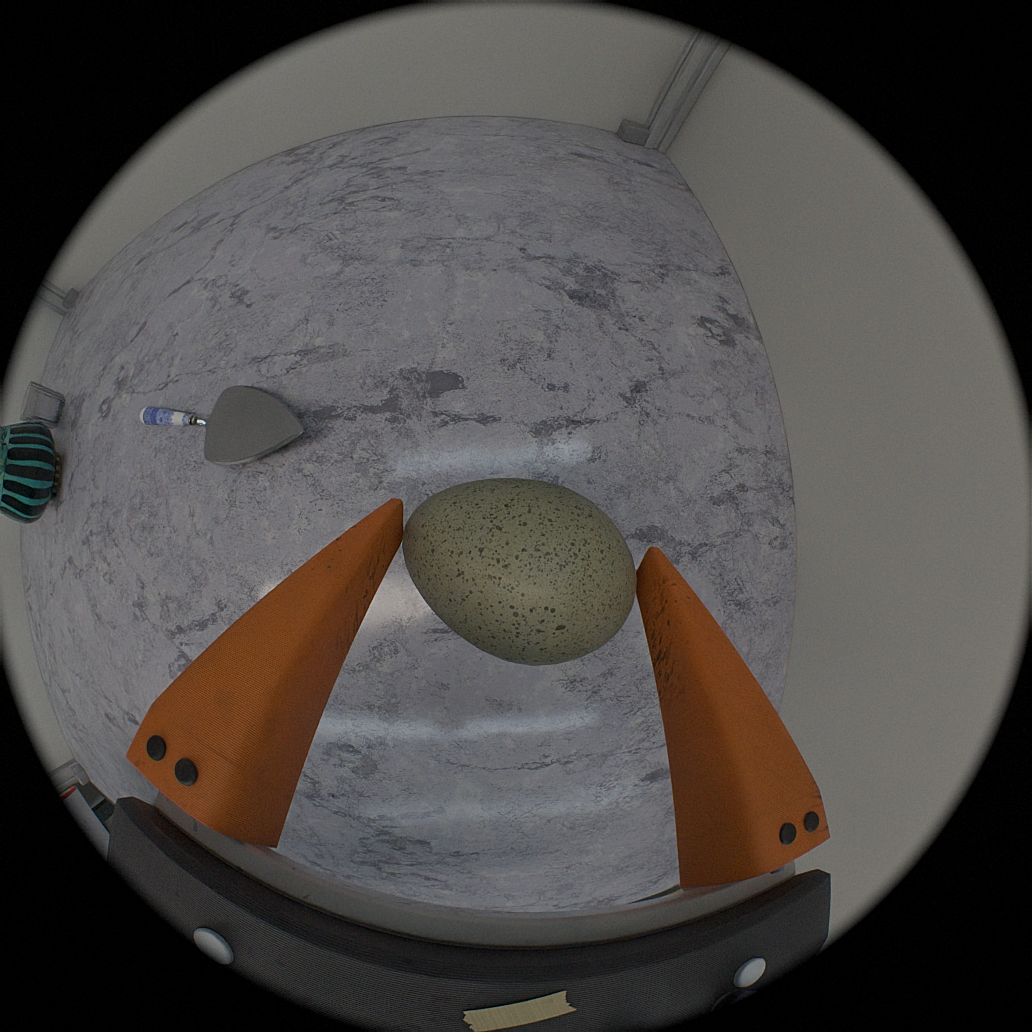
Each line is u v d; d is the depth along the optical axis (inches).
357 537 3.15
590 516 3.65
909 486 5.12
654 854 9.71
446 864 8.76
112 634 7.25
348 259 8.98
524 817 9.17
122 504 7.64
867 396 6.27
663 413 9.98
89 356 6.79
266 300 8.61
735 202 8.57
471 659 9.16
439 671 9.06
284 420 7.79
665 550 9.86
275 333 8.67
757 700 2.08
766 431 10.52
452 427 9.27
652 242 10.30
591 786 9.45
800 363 9.00
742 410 10.40
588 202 10.08
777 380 10.50
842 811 4.86
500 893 8.91
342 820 8.42
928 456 4.21
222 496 8.40
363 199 9.04
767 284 9.25
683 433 10.04
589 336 9.79
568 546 3.33
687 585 3.44
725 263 10.76
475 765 9.07
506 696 9.24
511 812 9.13
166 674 7.74
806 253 6.50
